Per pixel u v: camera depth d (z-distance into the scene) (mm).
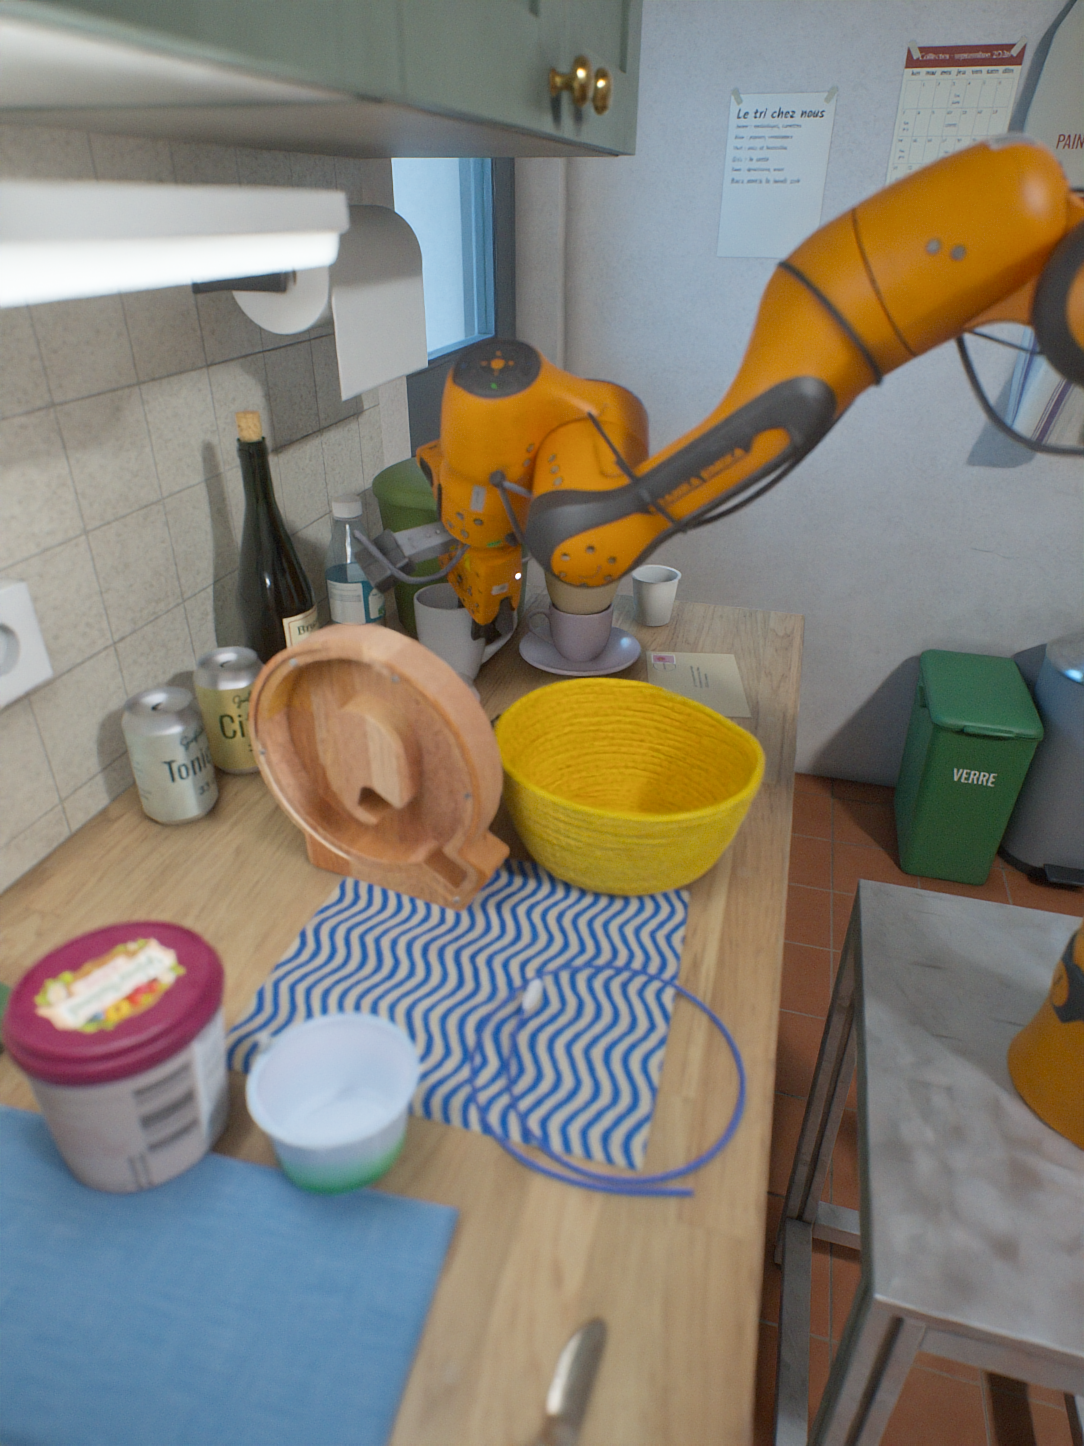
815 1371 1244
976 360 1954
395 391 1316
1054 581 2125
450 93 534
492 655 1126
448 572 865
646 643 1159
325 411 1129
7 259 335
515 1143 542
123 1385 427
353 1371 433
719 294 2030
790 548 2258
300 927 703
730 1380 434
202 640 950
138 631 852
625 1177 524
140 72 377
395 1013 627
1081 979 714
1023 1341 615
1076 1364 611
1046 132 1701
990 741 1939
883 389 2031
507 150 928
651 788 853
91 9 277
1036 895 2105
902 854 2176
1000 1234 675
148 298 804
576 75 692
